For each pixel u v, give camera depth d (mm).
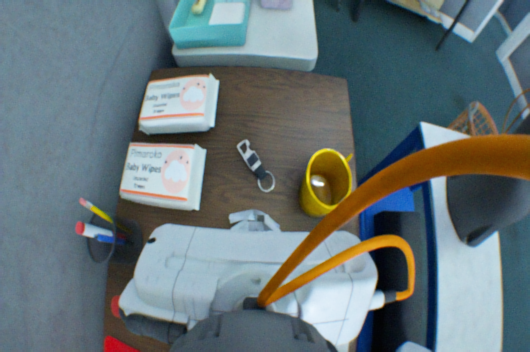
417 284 708
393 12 1701
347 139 438
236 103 469
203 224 392
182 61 558
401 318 673
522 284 835
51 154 236
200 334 66
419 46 1563
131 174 365
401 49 1531
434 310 373
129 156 377
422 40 1595
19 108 165
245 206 401
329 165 363
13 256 154
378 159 1224
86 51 290
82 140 311
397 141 1260
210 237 166
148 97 415
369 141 1261
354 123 1300
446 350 321
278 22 564
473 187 356
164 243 152
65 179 271
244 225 206
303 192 349
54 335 208
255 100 470
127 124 460
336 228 53
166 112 400
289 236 174
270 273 117
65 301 249
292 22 564
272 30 553
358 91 1377
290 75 490
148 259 132
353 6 1687
